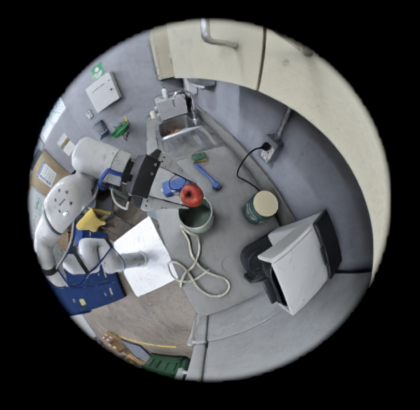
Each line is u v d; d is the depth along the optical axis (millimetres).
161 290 1058
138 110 957
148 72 520
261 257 221
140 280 494
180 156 708
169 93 880
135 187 134
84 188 100
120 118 891
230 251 468
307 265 154
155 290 1051
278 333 100
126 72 349
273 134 346
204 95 654
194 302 368
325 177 210
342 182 149
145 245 593
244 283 401
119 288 896
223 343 140
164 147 773
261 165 527
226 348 110
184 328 784
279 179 441
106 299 537
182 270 437
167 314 889
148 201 222
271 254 199
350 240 124
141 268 530
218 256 462
